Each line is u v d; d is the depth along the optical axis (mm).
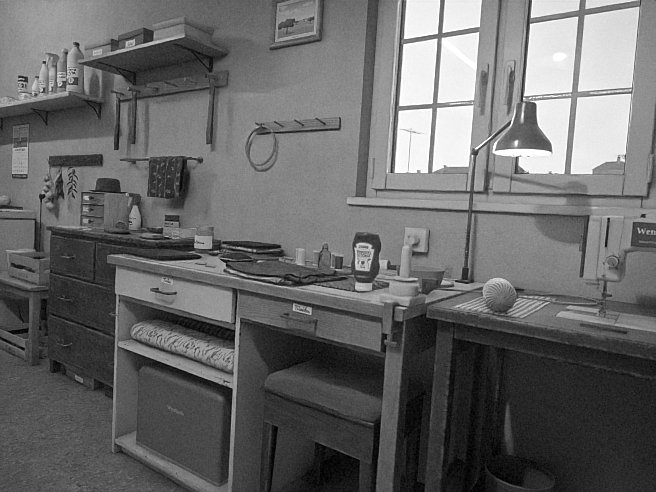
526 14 1597
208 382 1641
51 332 2579
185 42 2164
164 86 2555
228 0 2296
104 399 2327
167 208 2591
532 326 1012
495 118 1664
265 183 2181
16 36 3596
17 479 1629
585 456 1455
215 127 2364
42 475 1663
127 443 1801
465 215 1655
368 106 1929
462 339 1141
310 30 2012
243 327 1446
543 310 1172
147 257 1765
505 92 1574
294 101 2076
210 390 1587
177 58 2412
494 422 1541
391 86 1867
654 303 1348
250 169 2233
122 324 1818
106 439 1942
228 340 1672
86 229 2423
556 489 1503
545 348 1035
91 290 2338
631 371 945
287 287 1286
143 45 2267
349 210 1925
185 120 2492
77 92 2808
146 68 2628
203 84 2379
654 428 1353
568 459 1482
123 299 1782
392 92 1872
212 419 1565
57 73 2894
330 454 1908
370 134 1949
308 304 1260
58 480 1640
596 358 979
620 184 1435
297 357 1677
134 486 1634
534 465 1464
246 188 2250
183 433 1648
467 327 1133
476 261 1636
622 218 1071
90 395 2363
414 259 1767
